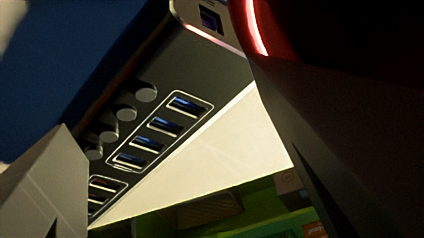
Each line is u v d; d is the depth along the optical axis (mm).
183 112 173
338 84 53
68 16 164
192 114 175
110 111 168
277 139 242
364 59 110
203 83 161
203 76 158
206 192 280
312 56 101
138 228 1785
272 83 61
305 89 55
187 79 158
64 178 75
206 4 156
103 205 224
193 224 2022
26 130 214
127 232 2087
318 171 52
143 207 287
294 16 108
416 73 107
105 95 165
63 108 205
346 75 54
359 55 111
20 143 222
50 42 173
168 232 2029
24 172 64
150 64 151
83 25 169
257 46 79
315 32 110
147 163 198
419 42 113
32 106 201
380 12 122
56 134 76
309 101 52
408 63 109
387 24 119
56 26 167
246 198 2074
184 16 142
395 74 108
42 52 177
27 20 163
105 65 174
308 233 1553
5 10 158
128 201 279
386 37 116
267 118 227
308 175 61
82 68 186
